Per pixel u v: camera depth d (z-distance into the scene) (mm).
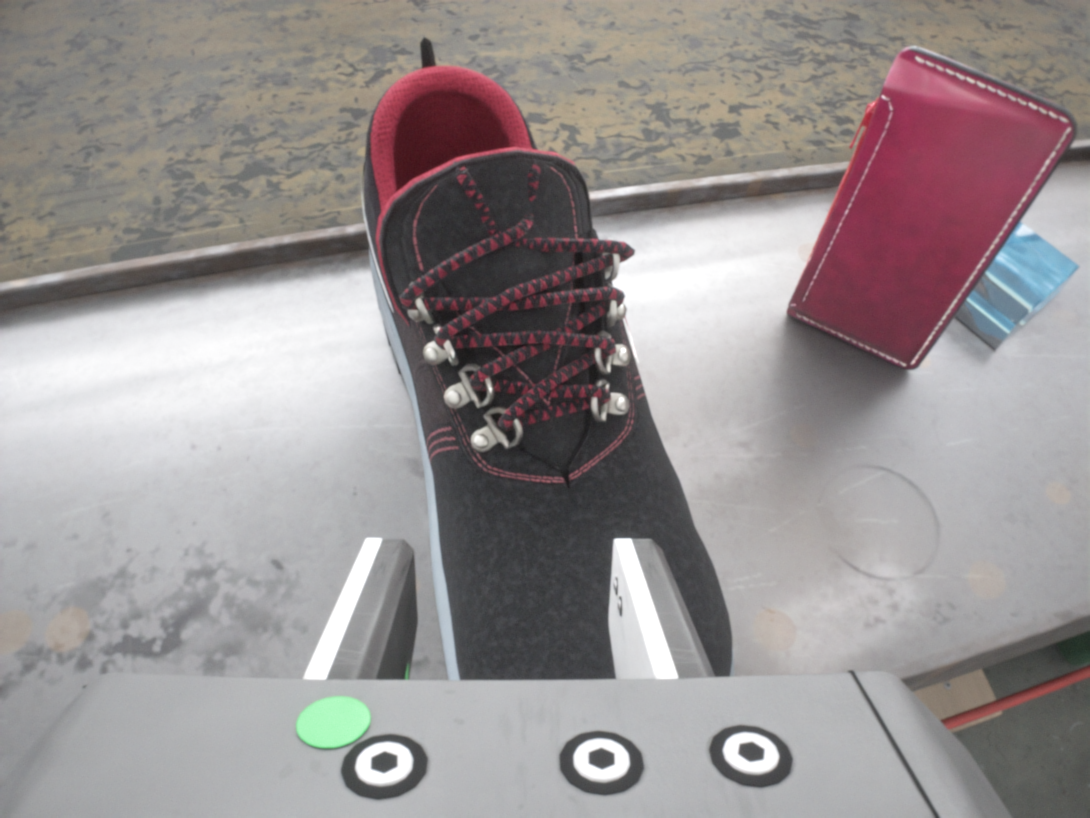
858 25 592
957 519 356
